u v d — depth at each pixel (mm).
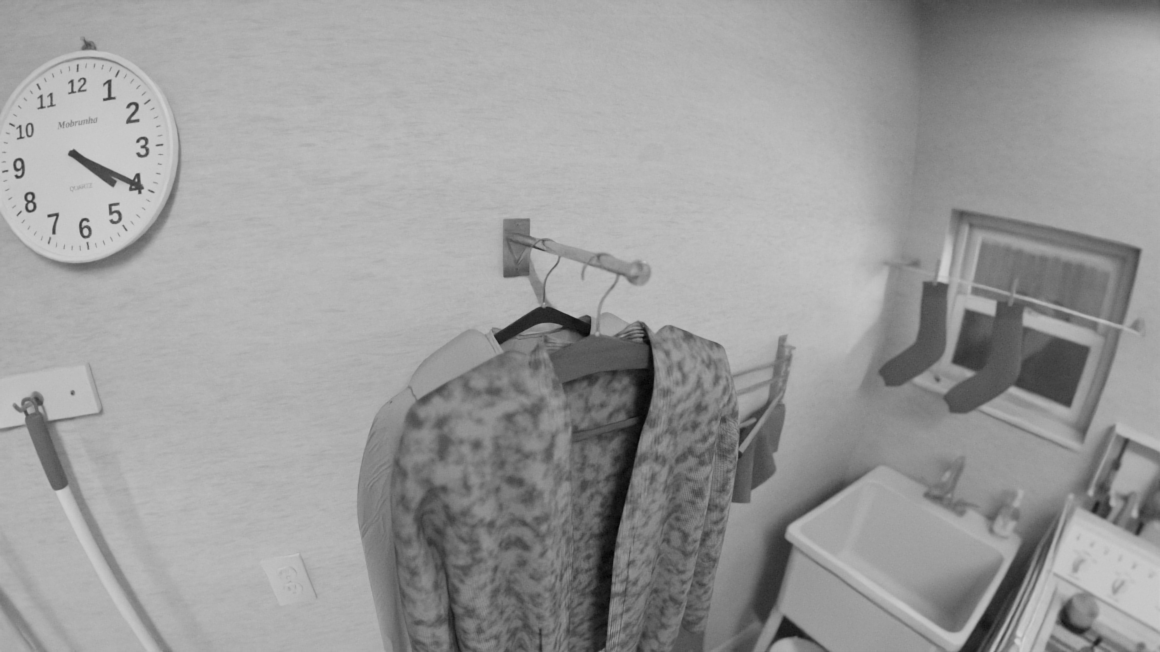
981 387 1019
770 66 852
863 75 1023
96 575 475
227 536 590
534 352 500
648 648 765
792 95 908
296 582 666
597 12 642
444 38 550
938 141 1197
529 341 671
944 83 1127
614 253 801
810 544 1156
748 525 1362
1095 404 947
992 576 1032
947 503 1248
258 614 647
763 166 923
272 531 628
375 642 791
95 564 431
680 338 601
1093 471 888
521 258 690
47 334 385
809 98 939
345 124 527
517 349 666
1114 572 693
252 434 578
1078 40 736
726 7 754
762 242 989
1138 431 772
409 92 554
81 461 442
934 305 1117
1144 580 620
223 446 558
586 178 730
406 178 592
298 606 684
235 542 599
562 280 766
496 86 610
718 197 884
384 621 648
